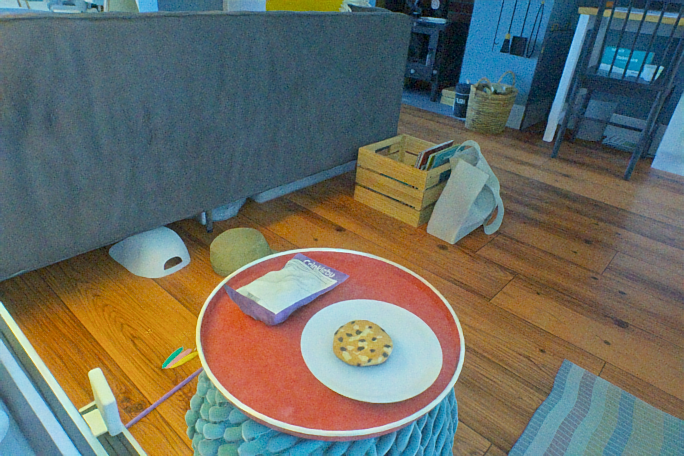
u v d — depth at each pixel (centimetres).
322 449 56.5
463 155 173.3
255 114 135.6
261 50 128.4
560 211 191.4
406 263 147.1
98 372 63.3
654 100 217.3
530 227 176.4
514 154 251.4
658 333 126.7
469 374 107.7
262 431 56.9
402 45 176.8
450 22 317.7
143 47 103.9
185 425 89.9
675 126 233.4
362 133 178.9
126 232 119.0
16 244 99.5
